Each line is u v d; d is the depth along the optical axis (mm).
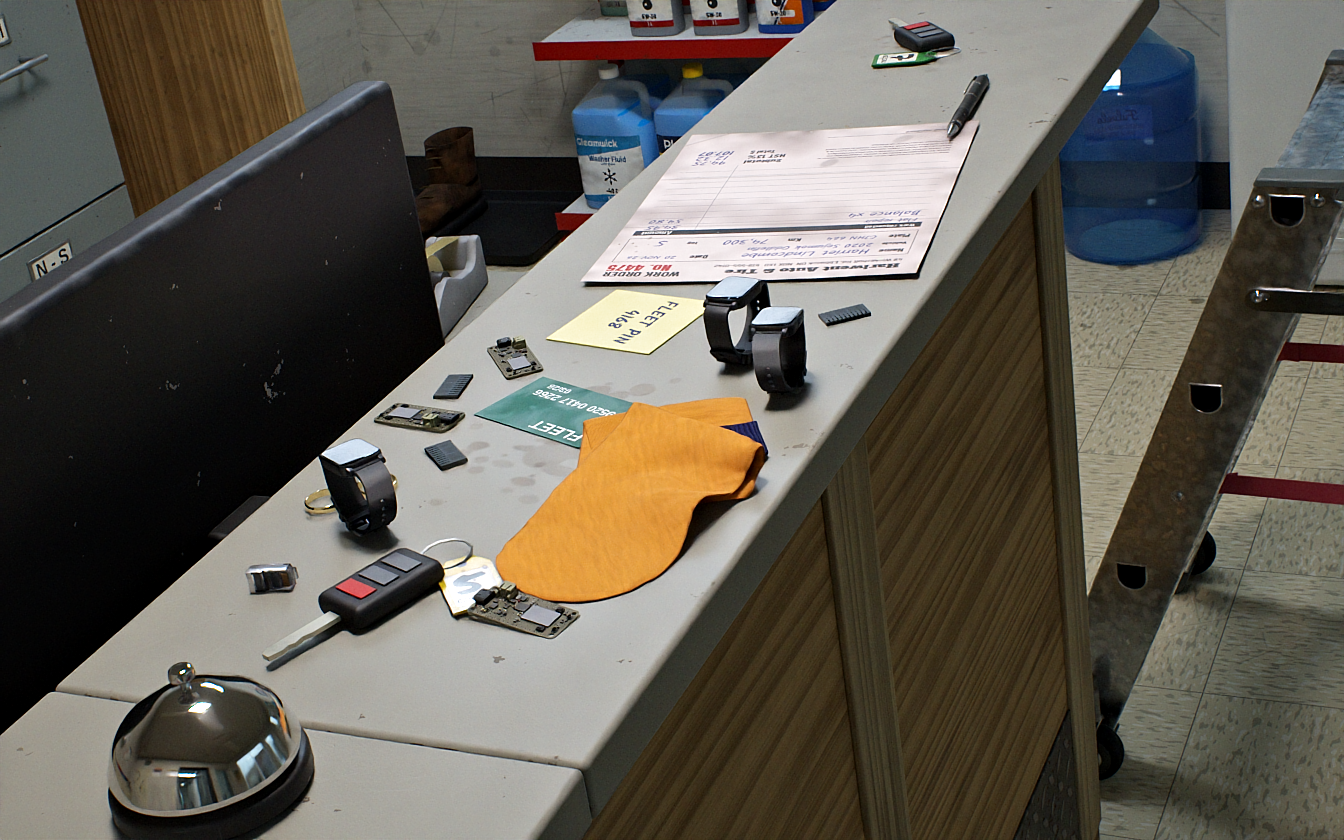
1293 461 3089
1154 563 2338
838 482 1370
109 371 1098
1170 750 2498
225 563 1037
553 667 906
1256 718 2531
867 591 1437
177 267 1145
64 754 899
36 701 1061
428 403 1178
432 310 1394
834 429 1082
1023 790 1894
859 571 1419
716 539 988
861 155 1450
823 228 1332
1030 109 1491
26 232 2761
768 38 3831
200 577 1028
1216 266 3774
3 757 904
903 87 1580
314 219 1262
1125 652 2411
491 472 1087
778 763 1315
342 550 1032
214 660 953
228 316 1189
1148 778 2456
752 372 1153
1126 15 1667
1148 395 3350
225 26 2940
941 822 1657
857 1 1821
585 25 4132
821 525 1362
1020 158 1402
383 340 1341
